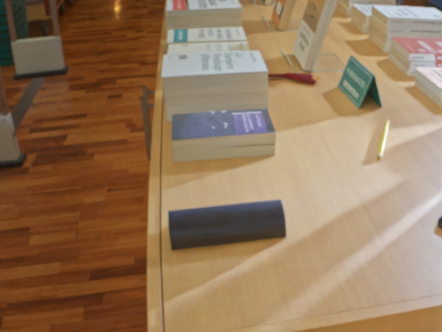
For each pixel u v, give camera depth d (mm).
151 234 687
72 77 3061
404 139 1020
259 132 875
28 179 2077
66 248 1761
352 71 1156
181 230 657
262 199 789
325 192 828
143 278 1708
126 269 1729
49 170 2157
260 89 1002
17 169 2128
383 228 770
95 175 2174
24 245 1732
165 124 952
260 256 681
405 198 845
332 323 603
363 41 1543
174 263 645
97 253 1769
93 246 1795
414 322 654
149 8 4615
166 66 957
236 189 802
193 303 595
